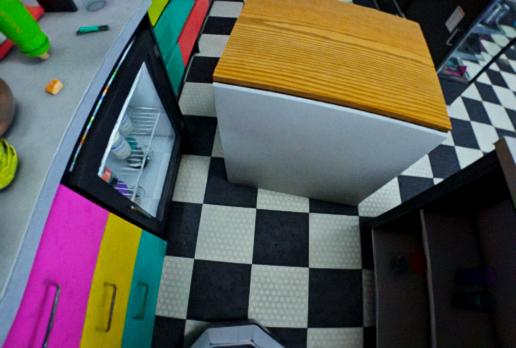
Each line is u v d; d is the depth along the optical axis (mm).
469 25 1154
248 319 1028
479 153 1617
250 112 766
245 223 1285
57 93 449
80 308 491
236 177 1284
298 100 679
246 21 793
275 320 1094
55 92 445
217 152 1452
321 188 1213
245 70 686
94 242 557
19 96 442
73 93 451
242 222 1287
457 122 1728
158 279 1029
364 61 748
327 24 822
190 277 1151
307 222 1310
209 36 1911
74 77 470
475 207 826
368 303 1147
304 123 766
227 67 687
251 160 1072
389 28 857
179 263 1175
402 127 684
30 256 335
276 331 1073
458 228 844
